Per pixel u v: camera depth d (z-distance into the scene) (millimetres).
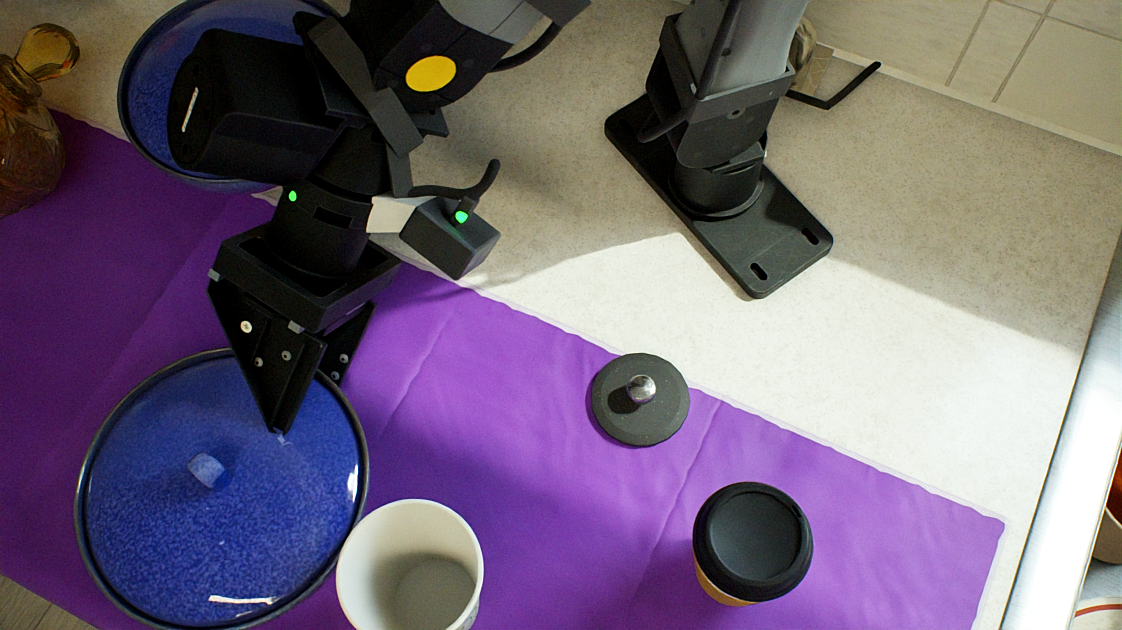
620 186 778
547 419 702
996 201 759
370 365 724
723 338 722
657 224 763
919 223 754
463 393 712
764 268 732
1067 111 763
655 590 650
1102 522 769
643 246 756
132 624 653
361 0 517
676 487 677
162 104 737
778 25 573
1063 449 676
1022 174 768
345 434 633
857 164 777
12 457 707
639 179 780
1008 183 765
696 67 609
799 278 739
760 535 558
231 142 506
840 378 706
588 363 718
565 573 658
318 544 603
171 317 747
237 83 499
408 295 746
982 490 669
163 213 784
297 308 570
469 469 689
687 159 668
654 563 656
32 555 674
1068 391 695
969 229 750
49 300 757
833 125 793
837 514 666
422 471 690
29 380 730
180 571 594
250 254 577
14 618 1549
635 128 787
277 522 602
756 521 561
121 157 808
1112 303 718
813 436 689
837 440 688
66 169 805
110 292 757
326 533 605
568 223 767
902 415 693
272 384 617
